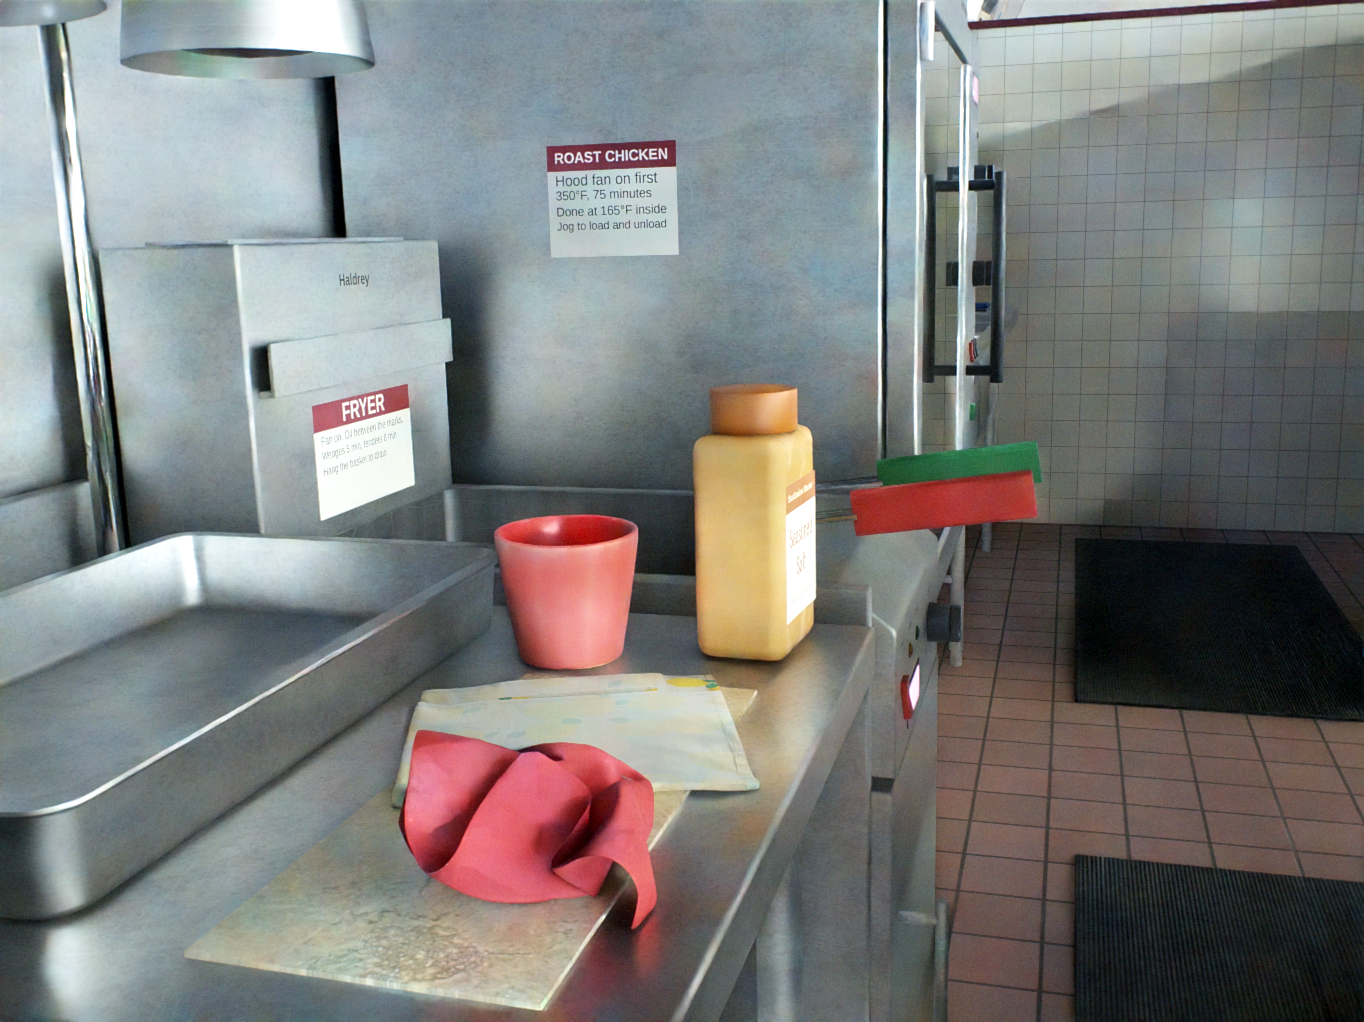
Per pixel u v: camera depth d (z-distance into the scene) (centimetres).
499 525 157.5
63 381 123.4
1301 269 506.7
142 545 110.7
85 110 125.1
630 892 63.0
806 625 100.2
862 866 112.5
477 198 161.4
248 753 74.1
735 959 61.7
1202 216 512.8
